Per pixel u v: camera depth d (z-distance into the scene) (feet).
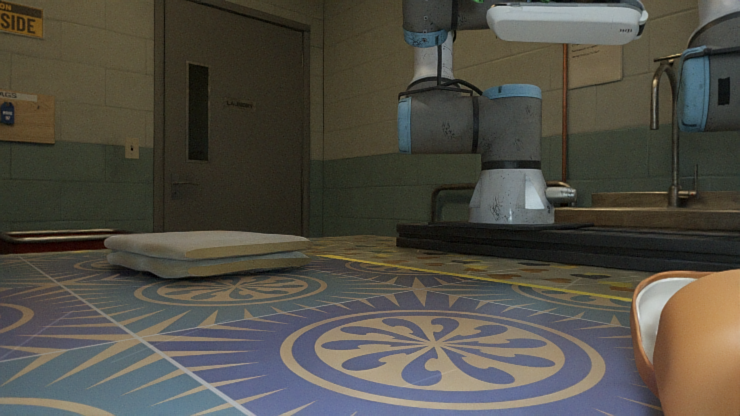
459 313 1.048
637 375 0.674
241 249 1.470
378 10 9.967
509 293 1.284
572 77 6.819
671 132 5.898
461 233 2.371
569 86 6.852
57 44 7.933
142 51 8.796
